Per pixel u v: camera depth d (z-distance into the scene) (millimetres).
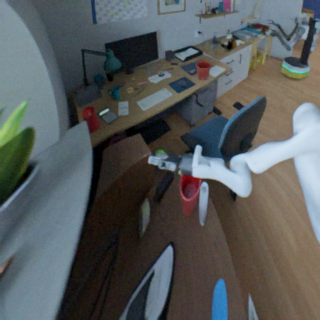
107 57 1224
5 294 466
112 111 1281
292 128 2023
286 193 1422
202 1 2557
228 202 1320
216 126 1555
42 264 468
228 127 975
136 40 1678
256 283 1198
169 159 552
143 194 793
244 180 496
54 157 595
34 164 494
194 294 703
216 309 695
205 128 1527
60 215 500
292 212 1368
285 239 1293
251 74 3310
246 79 3137
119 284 722
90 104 1307
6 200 474
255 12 3745
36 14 994
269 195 1387
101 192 647
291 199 1408
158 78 1797
